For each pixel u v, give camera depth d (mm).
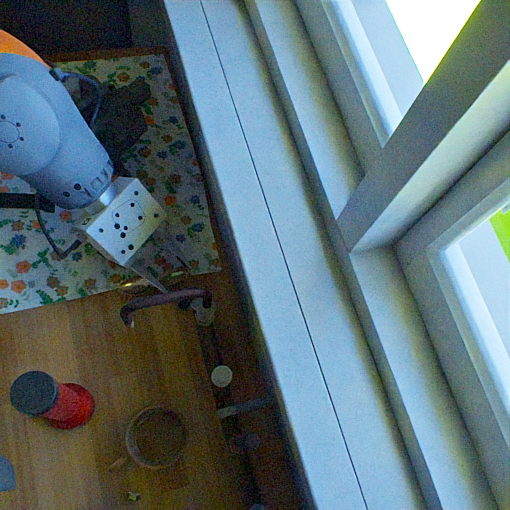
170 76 858
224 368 550
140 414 572
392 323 441
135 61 854
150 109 826
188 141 819
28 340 661
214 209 791
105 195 574
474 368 388
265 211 486
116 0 1402
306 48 536
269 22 538
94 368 665
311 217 494
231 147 504
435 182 350
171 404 669
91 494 612
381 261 461
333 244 485
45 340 665
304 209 496
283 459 673
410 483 421
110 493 617
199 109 513
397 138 336
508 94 262
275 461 670
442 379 431
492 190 325
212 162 495
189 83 522
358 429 429
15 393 470
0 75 418
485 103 264
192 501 633
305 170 513
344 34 476
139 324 698
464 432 418
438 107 288
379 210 382
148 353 687
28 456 613
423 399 421
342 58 479
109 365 670
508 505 386
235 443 530
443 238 393
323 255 482
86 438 633
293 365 437
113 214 583
